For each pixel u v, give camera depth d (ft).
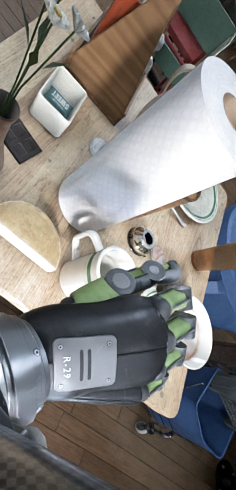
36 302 1.134
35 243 1.074
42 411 3.620
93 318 0.430
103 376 0.425
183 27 4.905
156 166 0.796
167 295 0.506
